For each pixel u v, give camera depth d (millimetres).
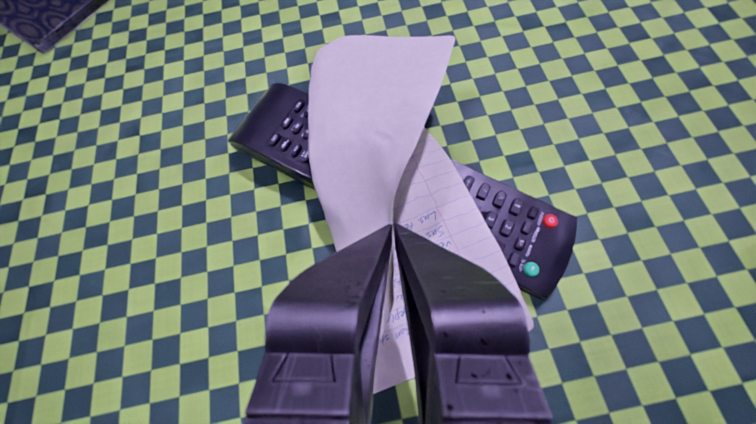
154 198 221
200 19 280
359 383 79
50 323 196
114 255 208
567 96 223
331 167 174
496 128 218
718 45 227
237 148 211
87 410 177
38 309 200
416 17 260
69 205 224
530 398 62
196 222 212
